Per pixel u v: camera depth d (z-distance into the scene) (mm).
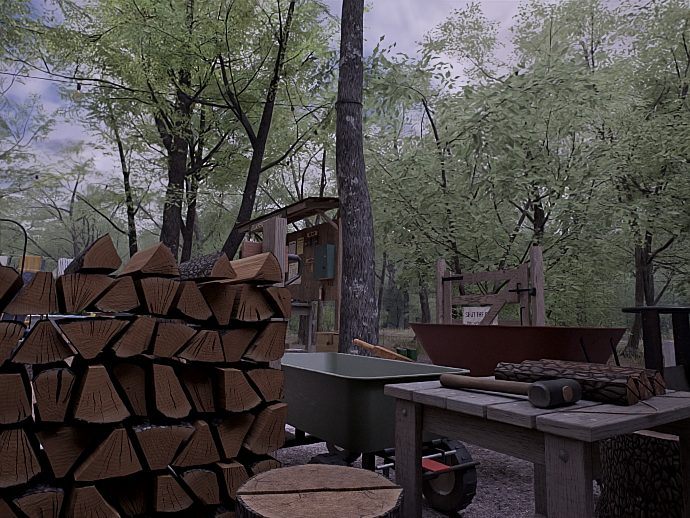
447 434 862
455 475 1536
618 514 1145
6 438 824
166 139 10866
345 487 804
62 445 883
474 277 4459
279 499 744
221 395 1060
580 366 942
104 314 14424
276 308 1162
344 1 5414
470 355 1989
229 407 1042
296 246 7185
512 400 807
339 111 5155
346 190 4990
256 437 1076
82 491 864
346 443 1335
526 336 1731
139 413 961
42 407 854
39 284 886
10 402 826
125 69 11032
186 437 986
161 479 949
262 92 9620
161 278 990
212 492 1000
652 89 10626
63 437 887
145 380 1034
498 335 1835
